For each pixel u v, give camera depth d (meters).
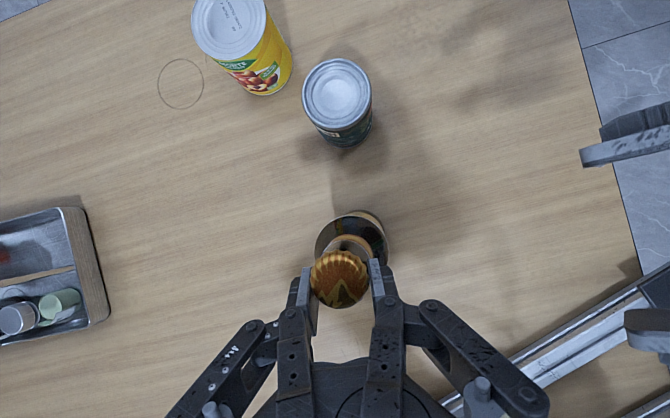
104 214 0.441
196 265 0.426
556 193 0.364
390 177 0.388
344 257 0.166
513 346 0.377
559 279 0.367
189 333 0.432
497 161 0.371
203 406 0.116
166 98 0.422
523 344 0.375
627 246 0.356
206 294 0.426
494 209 0.373
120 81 0.429
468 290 0.381
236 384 0.131
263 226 0.412
